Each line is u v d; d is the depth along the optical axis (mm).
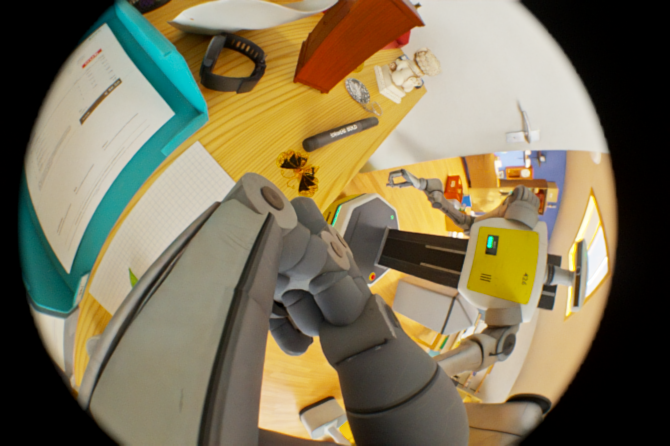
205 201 131
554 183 1134
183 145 115
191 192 124
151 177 102
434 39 261
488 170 2265
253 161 151
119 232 87
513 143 317
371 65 224
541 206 1572
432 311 1141
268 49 137
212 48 76
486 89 273
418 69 171
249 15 61
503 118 293
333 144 194
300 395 1073
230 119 133
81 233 56
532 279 197
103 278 74
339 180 202
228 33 86
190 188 123
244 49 112
